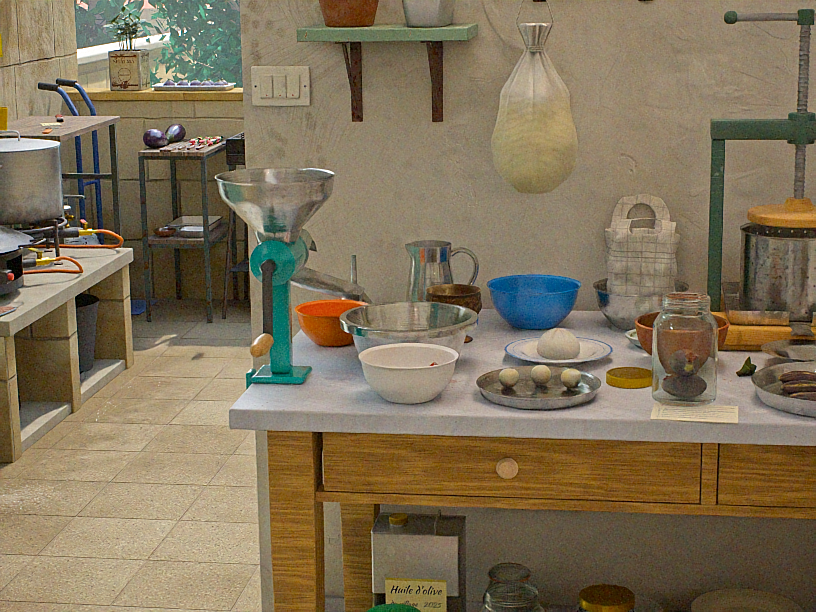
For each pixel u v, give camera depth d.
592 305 3.189
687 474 2.499
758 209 2.927
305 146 3.200
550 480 2.532
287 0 3.141
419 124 3.158
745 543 3.252
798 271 2.834
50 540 4.379
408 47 3.128
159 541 4.361
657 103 3.085
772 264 2.851
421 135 3.162
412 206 3.196
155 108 7.243
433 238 3.204
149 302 6.930
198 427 5.402
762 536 3.244
